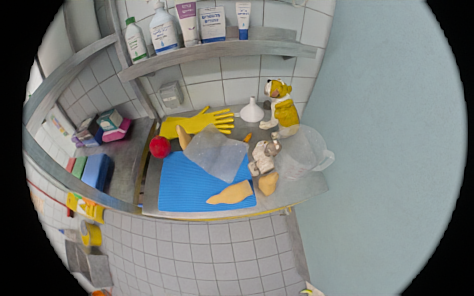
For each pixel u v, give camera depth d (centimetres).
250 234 90.4
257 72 45.6
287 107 33.8
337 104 36.7
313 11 26.3
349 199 31.3
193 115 52.0
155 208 27.5
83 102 28.5
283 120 36.7
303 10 26.5
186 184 33.0
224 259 74.0
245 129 47.0
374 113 21.9
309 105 54.8
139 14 18.0
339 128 37.4
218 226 94.6
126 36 17.4
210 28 25.1
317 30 32.3
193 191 31.9
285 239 85.5
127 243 62.3
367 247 16.0
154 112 48.4
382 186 18.6
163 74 38.1
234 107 54.9
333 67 34.1
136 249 61.8
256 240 86.6
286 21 30.3
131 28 16.6
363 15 13.3
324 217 44.6
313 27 31.5
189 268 63.5
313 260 44.8
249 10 22.2
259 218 100.1
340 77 32.3
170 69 37.5
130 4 13.5
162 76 38.6
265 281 58.4
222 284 55.9
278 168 37.2
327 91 40.6
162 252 69.0
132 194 27.2
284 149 41.4
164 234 82.3
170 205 28.5
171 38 23.0
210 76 43.7
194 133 44.4
